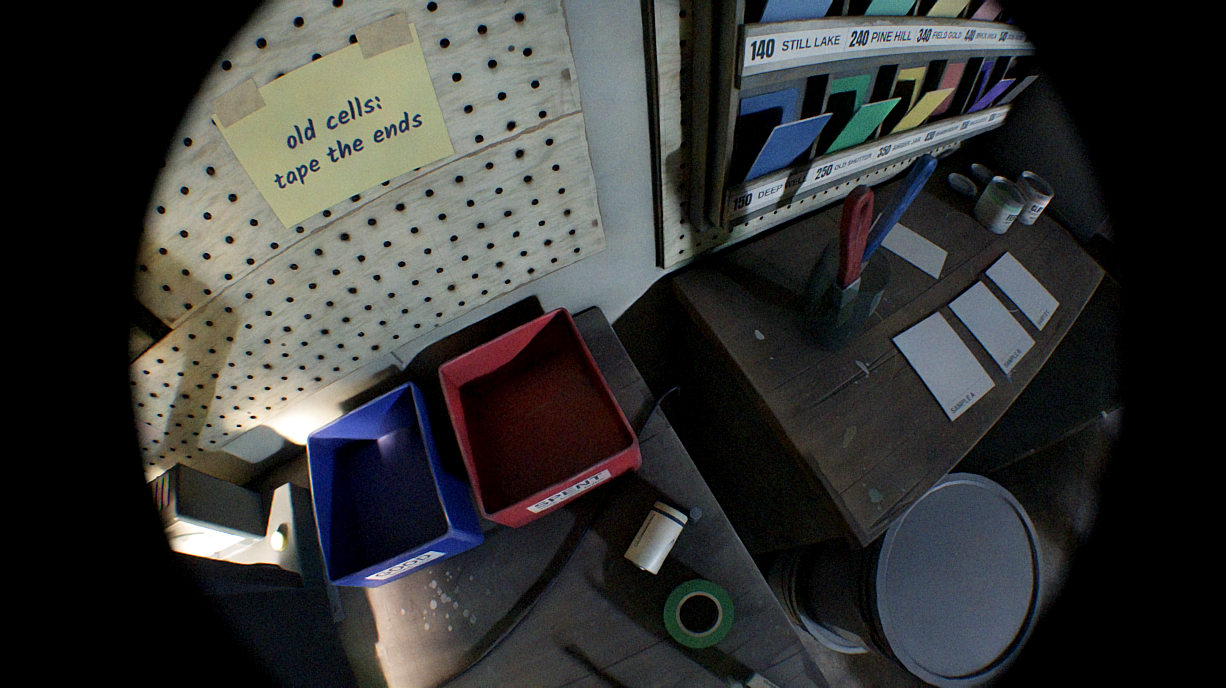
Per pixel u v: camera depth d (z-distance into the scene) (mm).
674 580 345
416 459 420
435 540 308
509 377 466
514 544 372
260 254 235
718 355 525
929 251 520
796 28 251
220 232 203
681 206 435
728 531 364
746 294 505
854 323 470
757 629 313
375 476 411
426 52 203
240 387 302
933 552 442
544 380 461
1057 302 454
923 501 481
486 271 371
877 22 269
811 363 448
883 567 442
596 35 259
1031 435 772
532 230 361
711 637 299
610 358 473
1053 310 447
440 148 259
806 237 550
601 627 326
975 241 529
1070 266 490
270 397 333
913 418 400
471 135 264
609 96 306
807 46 268
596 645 317
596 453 412
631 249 470
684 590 323
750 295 504
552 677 303
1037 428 749
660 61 287
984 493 469
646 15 260
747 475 629
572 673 304
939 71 371
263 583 78
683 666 302
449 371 410
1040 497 1035
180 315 219
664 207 424
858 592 489
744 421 540
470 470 340
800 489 455
